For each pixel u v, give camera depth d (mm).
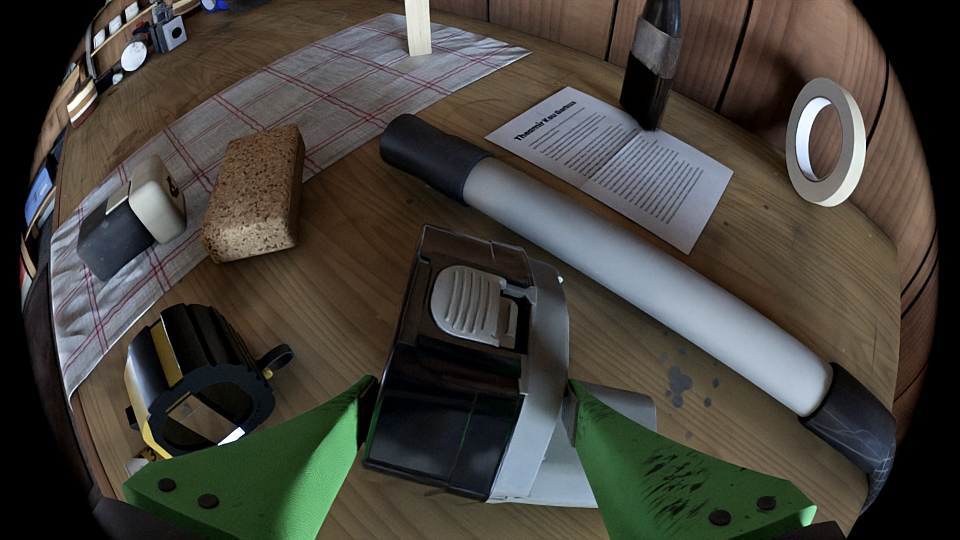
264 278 241
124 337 209
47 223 1601
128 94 467
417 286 119
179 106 398
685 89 384
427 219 270
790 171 310
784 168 321
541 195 231
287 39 492
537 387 122
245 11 644
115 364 196
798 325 219
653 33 272
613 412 108
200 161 317
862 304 226
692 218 273
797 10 232
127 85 500
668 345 215
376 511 164
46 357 1020
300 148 294
